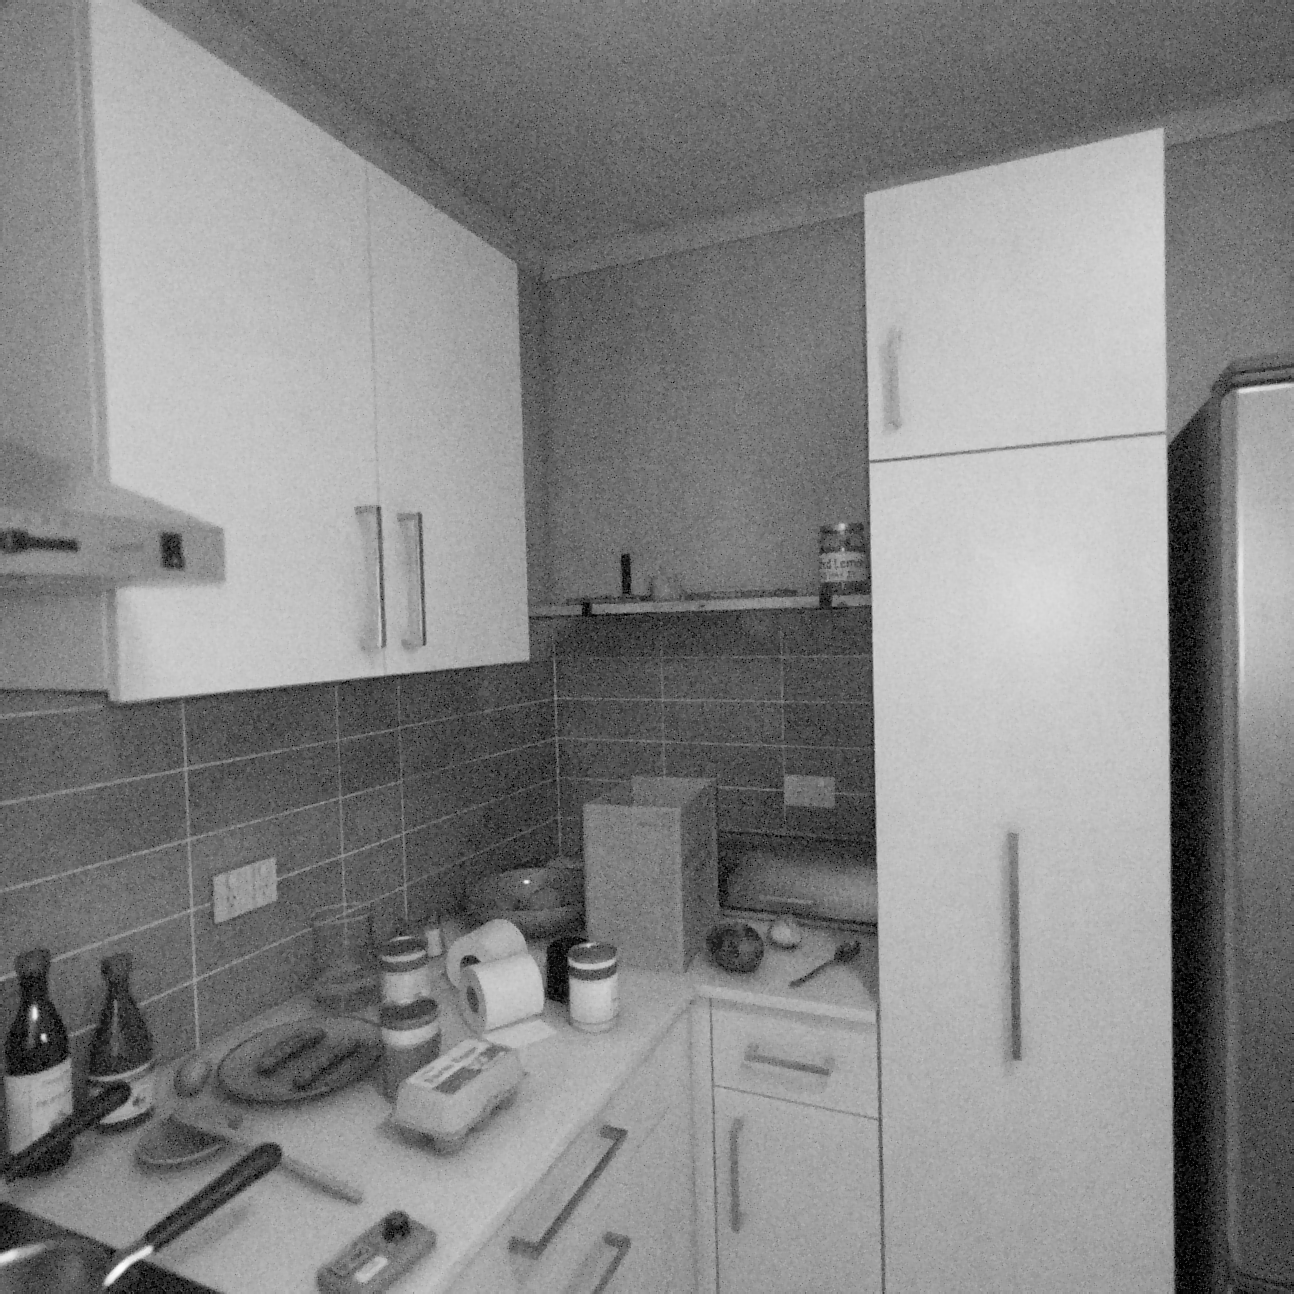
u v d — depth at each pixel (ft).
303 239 3.485
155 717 3.961
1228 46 4.720
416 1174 3.155
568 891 6.139
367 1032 4.152
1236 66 4.898
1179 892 4.462
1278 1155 3.278
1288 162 5.156
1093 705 3.943
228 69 3.163
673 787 5.820
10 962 3.381
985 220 4.051
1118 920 3.935
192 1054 4.100
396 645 3.970
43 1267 2.474
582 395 7.157
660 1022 4.297
